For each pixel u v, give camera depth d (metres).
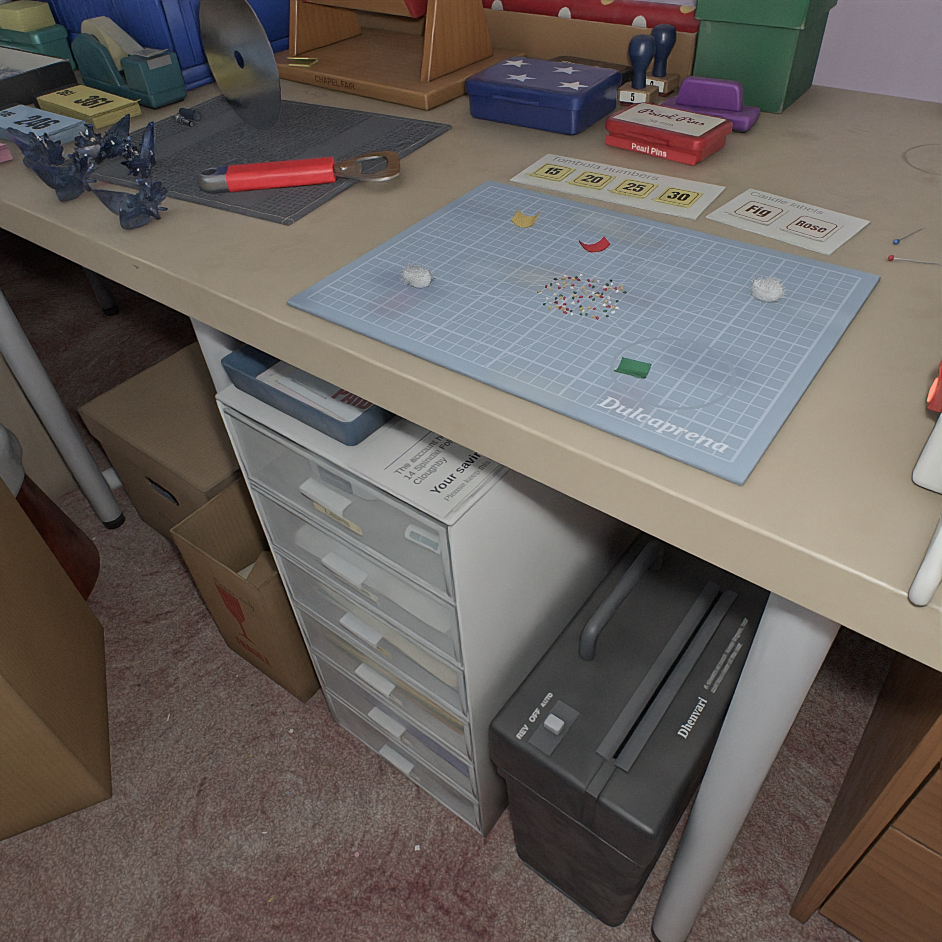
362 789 0.982
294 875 0.908
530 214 0.542
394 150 0.652
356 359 0.429
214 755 1.026
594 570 0.854
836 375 0.391
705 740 0.667
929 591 0.270
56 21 0.884
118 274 0.562
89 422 1.184
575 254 0.494
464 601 0.599
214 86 0.827
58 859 0.935
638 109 0.641
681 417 0.366
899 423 0.361
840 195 0.549
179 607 1.216
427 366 0.414
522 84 0.665
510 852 0.916
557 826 0.743
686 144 0.591
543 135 0.668
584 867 0.769
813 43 0.680
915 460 0.341
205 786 0.995
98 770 0.968
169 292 0.527
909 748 0.594
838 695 1.048
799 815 0.932
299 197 0.587
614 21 0.768
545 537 0.688
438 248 0.510
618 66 0.749
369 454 0.580
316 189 0.597
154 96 0.763
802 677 0.435
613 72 0.679
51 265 2.135
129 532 1.345
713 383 0.385
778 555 0.316
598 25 0.757
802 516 0.320
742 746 0.504
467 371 0.404
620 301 0.448
